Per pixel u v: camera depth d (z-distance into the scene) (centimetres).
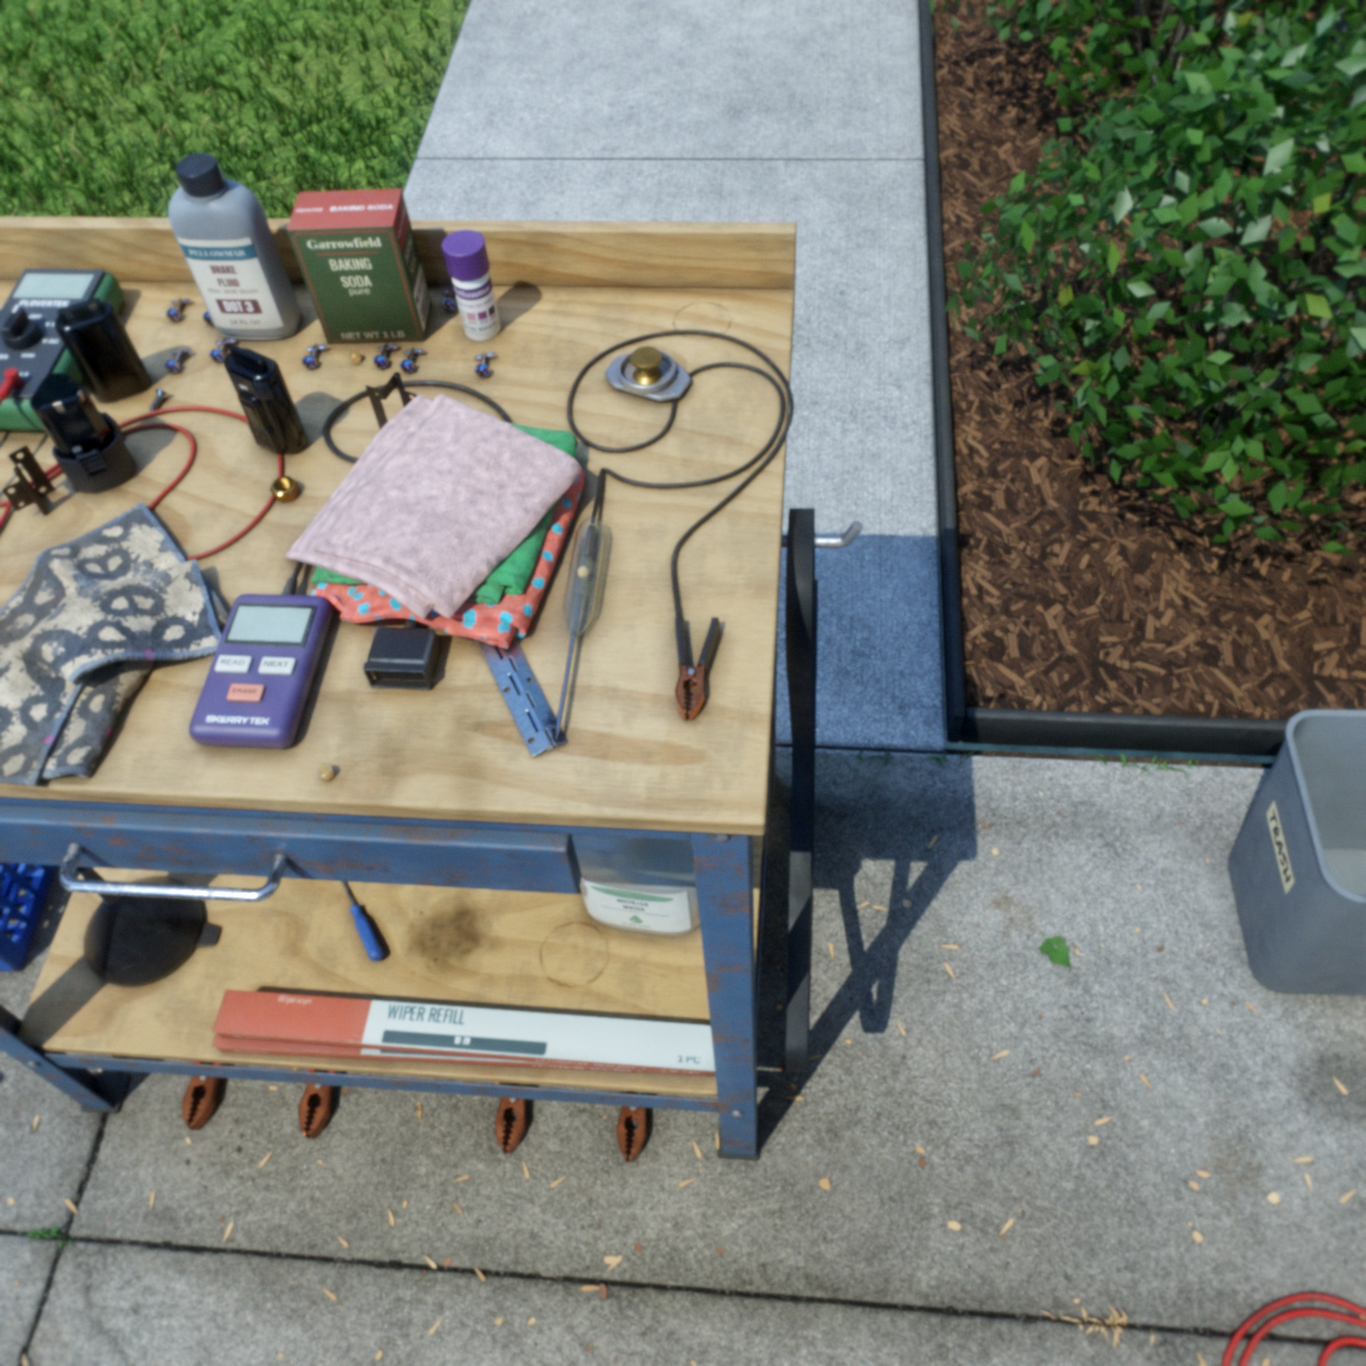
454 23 305.3
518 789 85.5
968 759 184.8
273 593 96.7
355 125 286.9
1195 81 165.8
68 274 114.5
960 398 224.8
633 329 112.1
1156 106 166.6
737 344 110.2
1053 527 208.4
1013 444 217.2
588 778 85.7
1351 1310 141.5
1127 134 174.9
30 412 105.8
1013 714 183.6
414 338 112.3
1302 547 203.4
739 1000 112.5
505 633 91.0
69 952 151.1
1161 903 170.4
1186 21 217.8
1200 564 202.1
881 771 184.4
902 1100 157.3
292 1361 144.1
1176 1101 155.5
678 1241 149.2
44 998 147.9
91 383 108.1
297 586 96.9
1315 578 199.3
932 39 289.2
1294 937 150.1
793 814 127.4
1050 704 186.8
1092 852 175.2
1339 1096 154.8
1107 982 164.5
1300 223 248.9
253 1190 155.1
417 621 92.7
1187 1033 160.2
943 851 176.5
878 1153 153.8
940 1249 147.3
